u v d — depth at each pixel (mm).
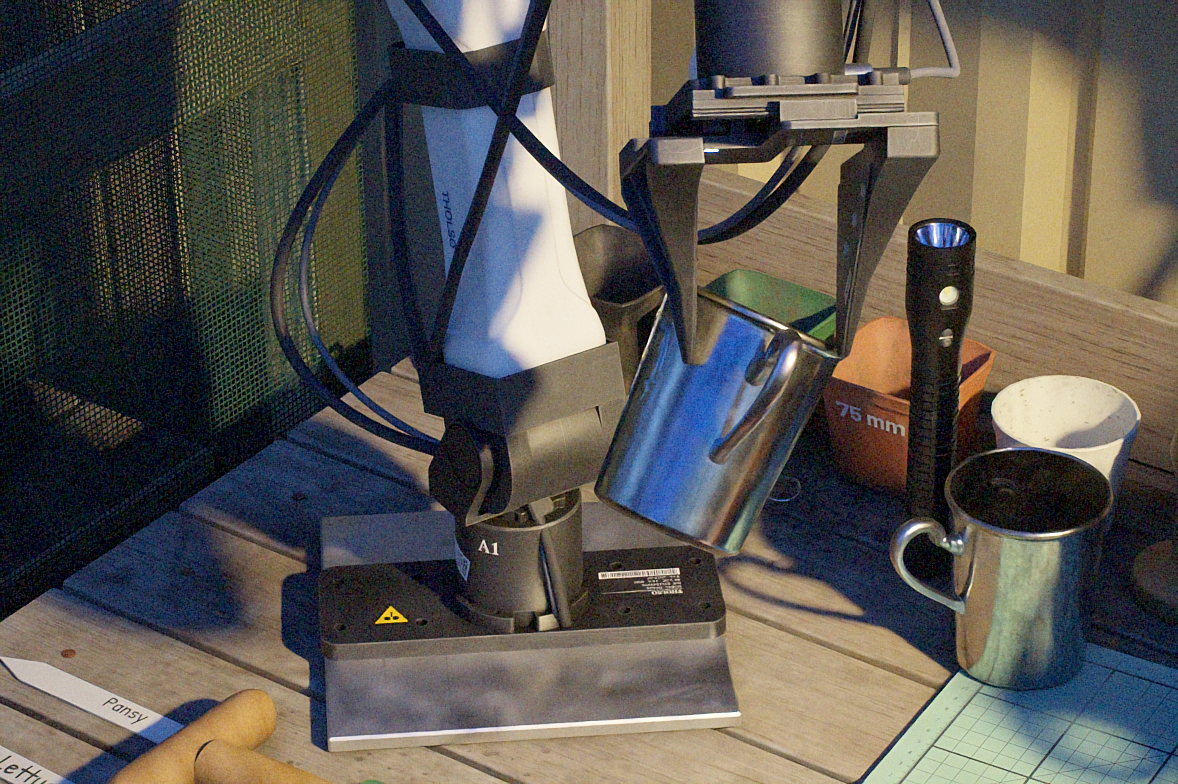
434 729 1583
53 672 1640
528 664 1628
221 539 1745
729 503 1336
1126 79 1816
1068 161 1877
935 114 1246
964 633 1610
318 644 1661
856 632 1665
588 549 1716
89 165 1788
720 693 1605
